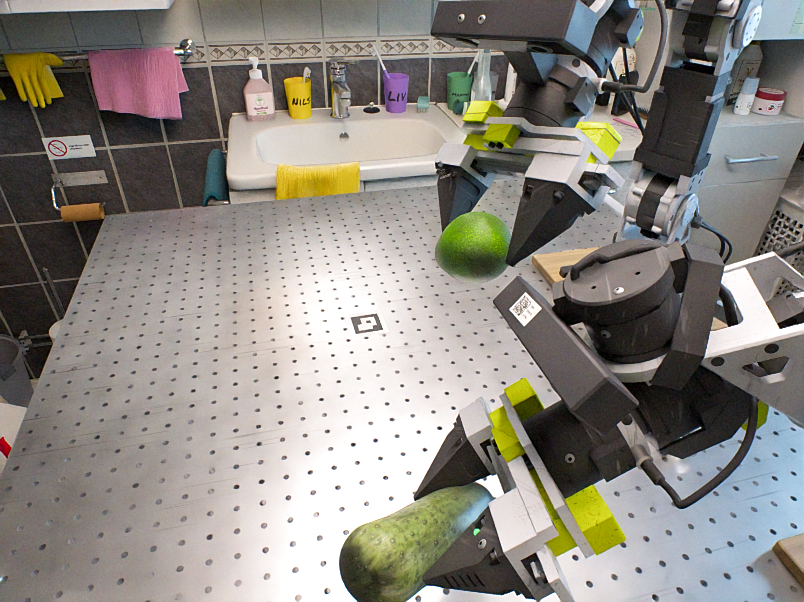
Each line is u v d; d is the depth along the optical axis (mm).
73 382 669
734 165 1606
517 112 421
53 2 1076
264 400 651
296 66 1488
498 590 309
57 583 469
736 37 582
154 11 1335
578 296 312
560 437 343
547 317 321
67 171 1499
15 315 1705
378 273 882
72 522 516
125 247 936
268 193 1209
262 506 535
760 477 571
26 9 1072
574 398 270
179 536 507
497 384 680
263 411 636
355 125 1484
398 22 1485
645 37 1632
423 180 1282
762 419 356
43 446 589
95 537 504
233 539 506
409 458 585
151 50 1321
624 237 786
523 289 355
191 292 830
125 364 697
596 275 319
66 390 658
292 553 496
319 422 624
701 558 498
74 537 504
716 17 572
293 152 1475
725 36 573
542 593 298
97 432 606
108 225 1005
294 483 557
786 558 489
